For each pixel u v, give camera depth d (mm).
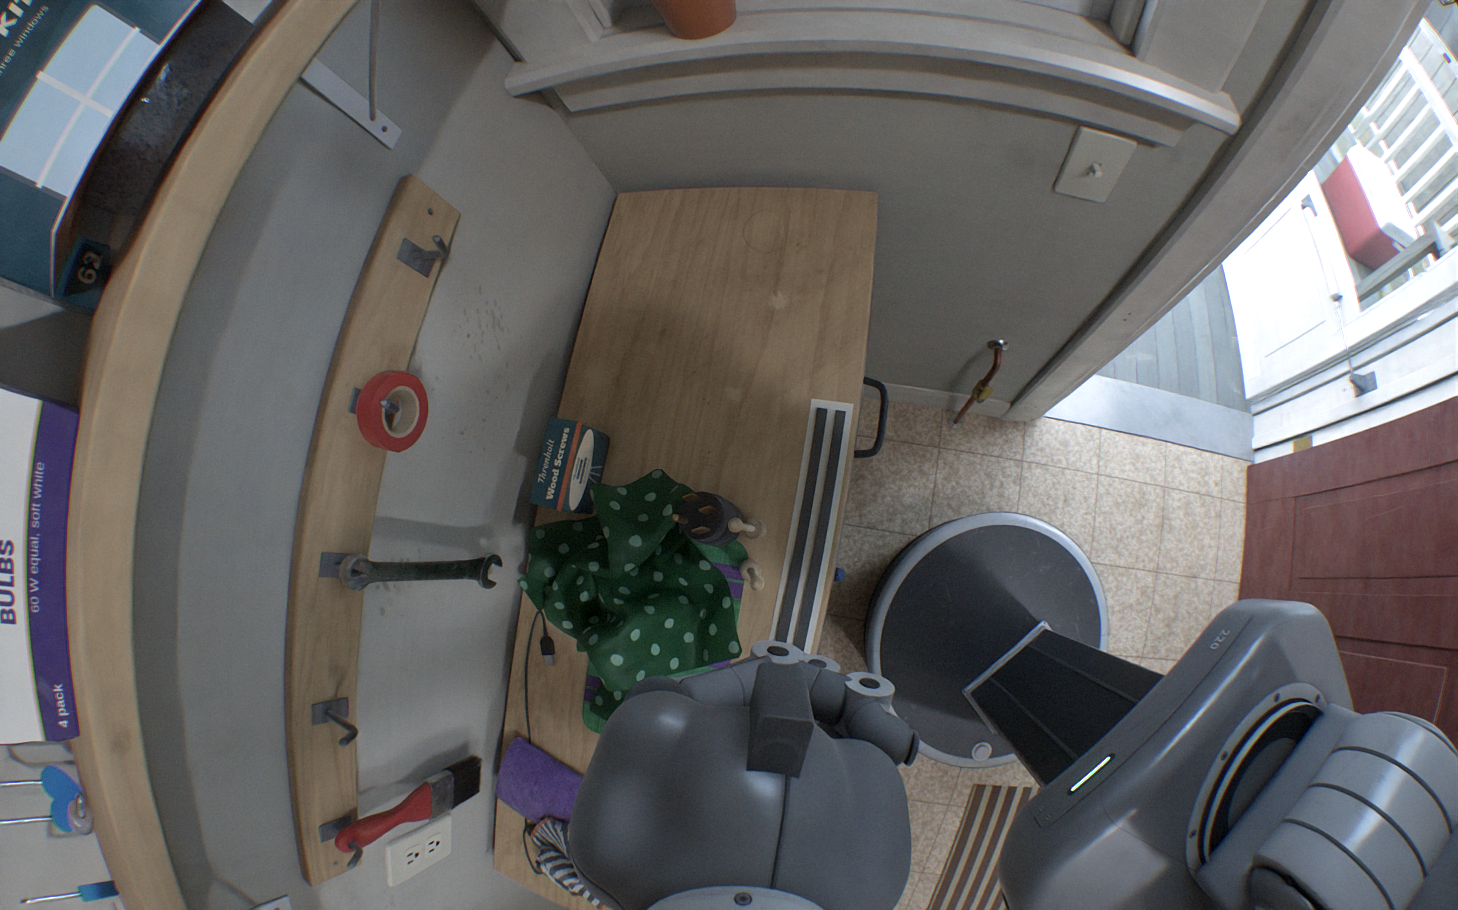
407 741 432
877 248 683
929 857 1107
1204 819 151
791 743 114
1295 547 695
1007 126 378
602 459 566
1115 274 532
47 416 67
